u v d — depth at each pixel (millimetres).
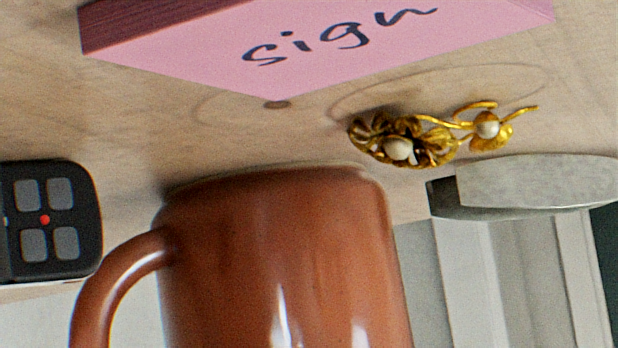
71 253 451
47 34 342
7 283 441
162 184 522
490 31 372
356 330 518
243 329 509
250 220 514
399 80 445
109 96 402
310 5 325
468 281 2567
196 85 408
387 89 452
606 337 4148
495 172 577
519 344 3911
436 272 2587
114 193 521
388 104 471
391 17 345
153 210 563
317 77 383
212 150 486
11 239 442
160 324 1632
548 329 4168
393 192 618
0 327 1280
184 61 347
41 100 393
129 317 1554
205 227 516
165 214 527
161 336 1628
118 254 509
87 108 410
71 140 440
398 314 538
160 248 519
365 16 340
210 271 514
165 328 531
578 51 450
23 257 443
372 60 377
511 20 366
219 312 511
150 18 322
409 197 636
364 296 524
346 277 521
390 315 533
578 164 607
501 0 348
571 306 4157
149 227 594
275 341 508
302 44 352
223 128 461
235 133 470
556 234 4196
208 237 515
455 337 2559
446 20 355
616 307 4156
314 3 324
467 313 2561
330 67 376
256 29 334
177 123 444
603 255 4176
